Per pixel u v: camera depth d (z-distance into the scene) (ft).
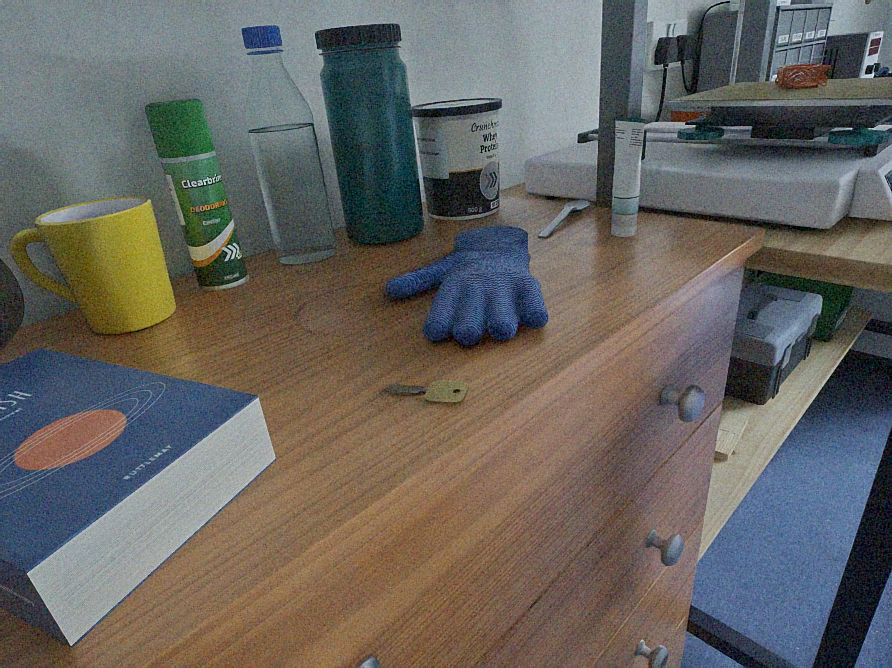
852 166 1.936
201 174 1.594
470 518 1.109
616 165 1.806
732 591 3.651
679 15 3.860
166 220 1.883
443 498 1.027
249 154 2.021
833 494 4.318
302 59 2.066
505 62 2.804
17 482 0.747
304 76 2.089
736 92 2.340
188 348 1.381
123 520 0.706
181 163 1.564
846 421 5.082
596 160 2.433
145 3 1.680
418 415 1.036
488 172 2.167
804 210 1.878
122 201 1.553
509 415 1.037
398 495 0.874
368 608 0.959
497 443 1.034
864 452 4.702
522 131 3.033
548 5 2.914
